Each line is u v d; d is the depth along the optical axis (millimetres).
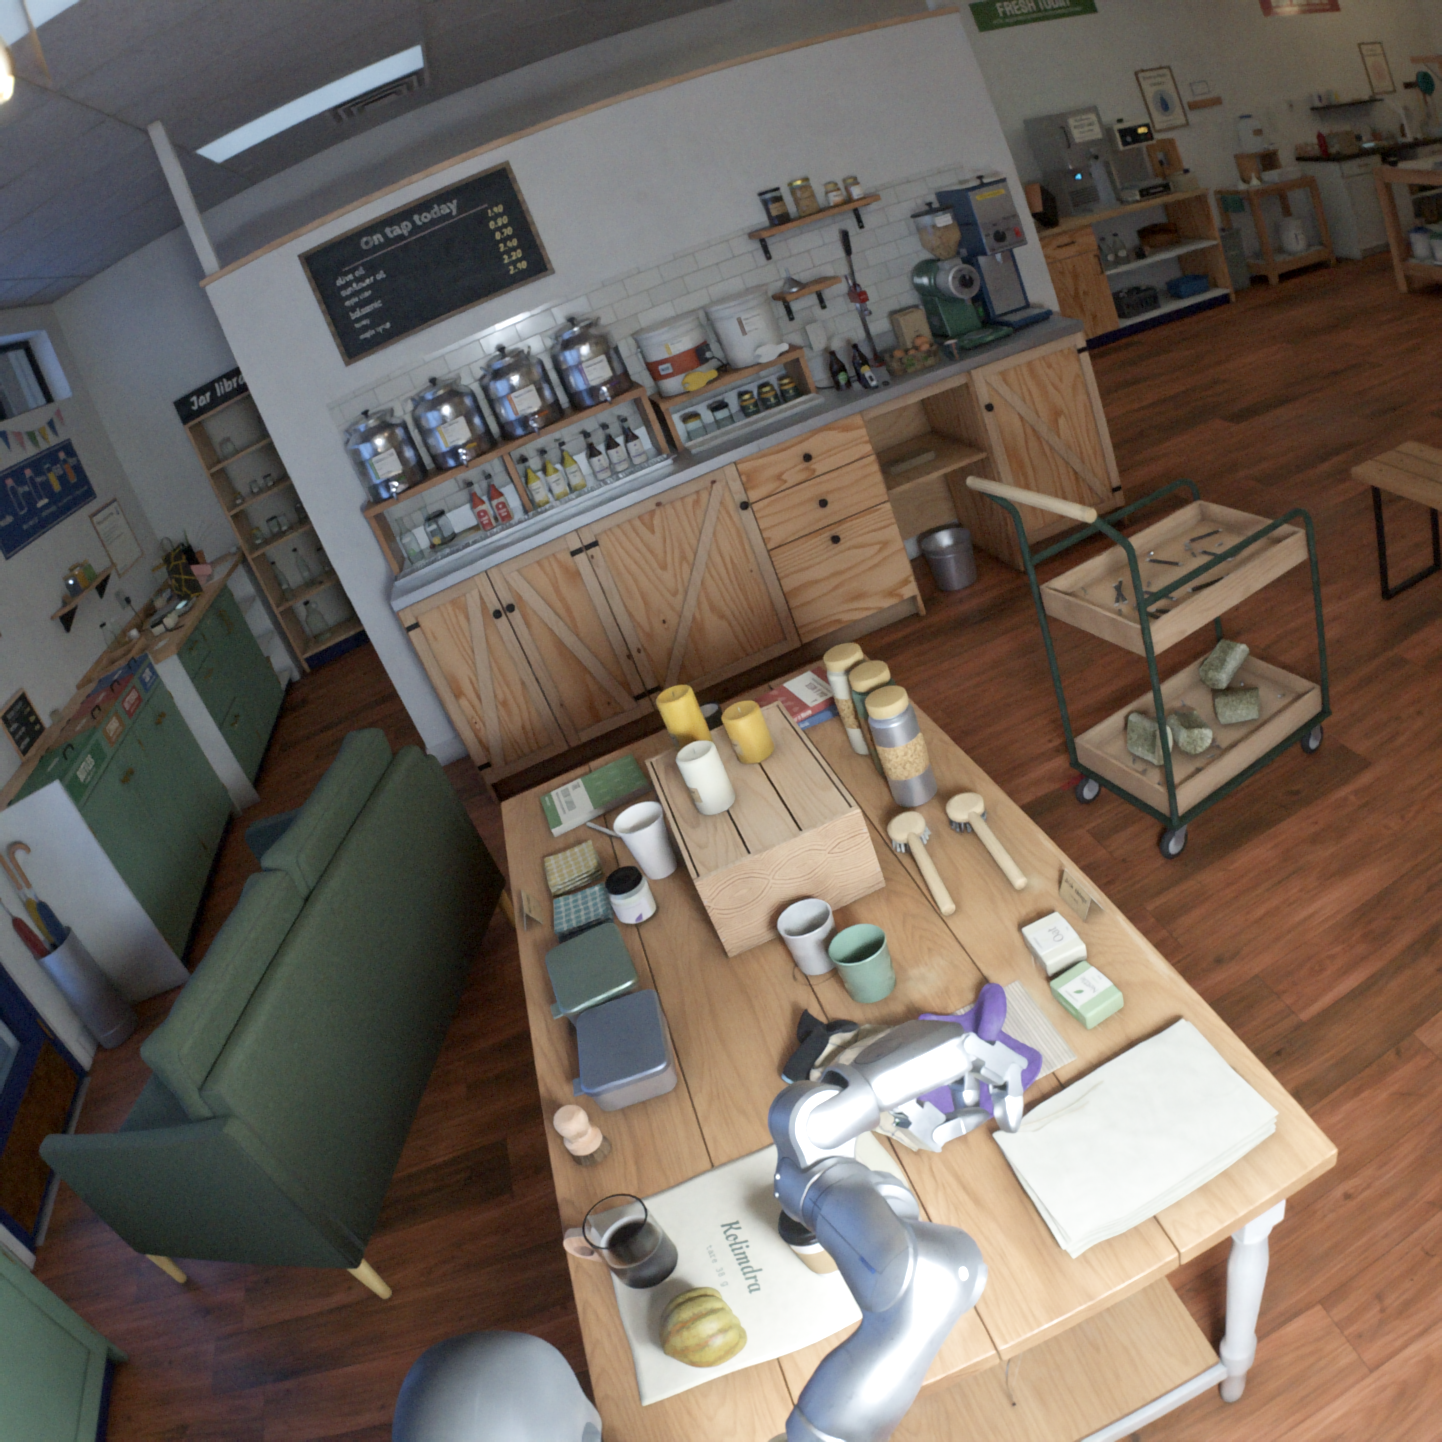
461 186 3668
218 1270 2360
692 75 3663
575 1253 1148
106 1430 1906
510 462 3862
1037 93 6440
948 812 1657
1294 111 6783
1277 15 6395
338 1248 2026
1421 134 6565
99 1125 3100
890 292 4183
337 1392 1928
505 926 3353
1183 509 2631
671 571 3860
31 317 5265
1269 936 2154
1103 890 2516
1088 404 3938
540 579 3767
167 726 4517
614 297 3973
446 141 5871
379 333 3829
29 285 4760
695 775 1646
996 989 1294
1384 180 5376
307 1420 1868
